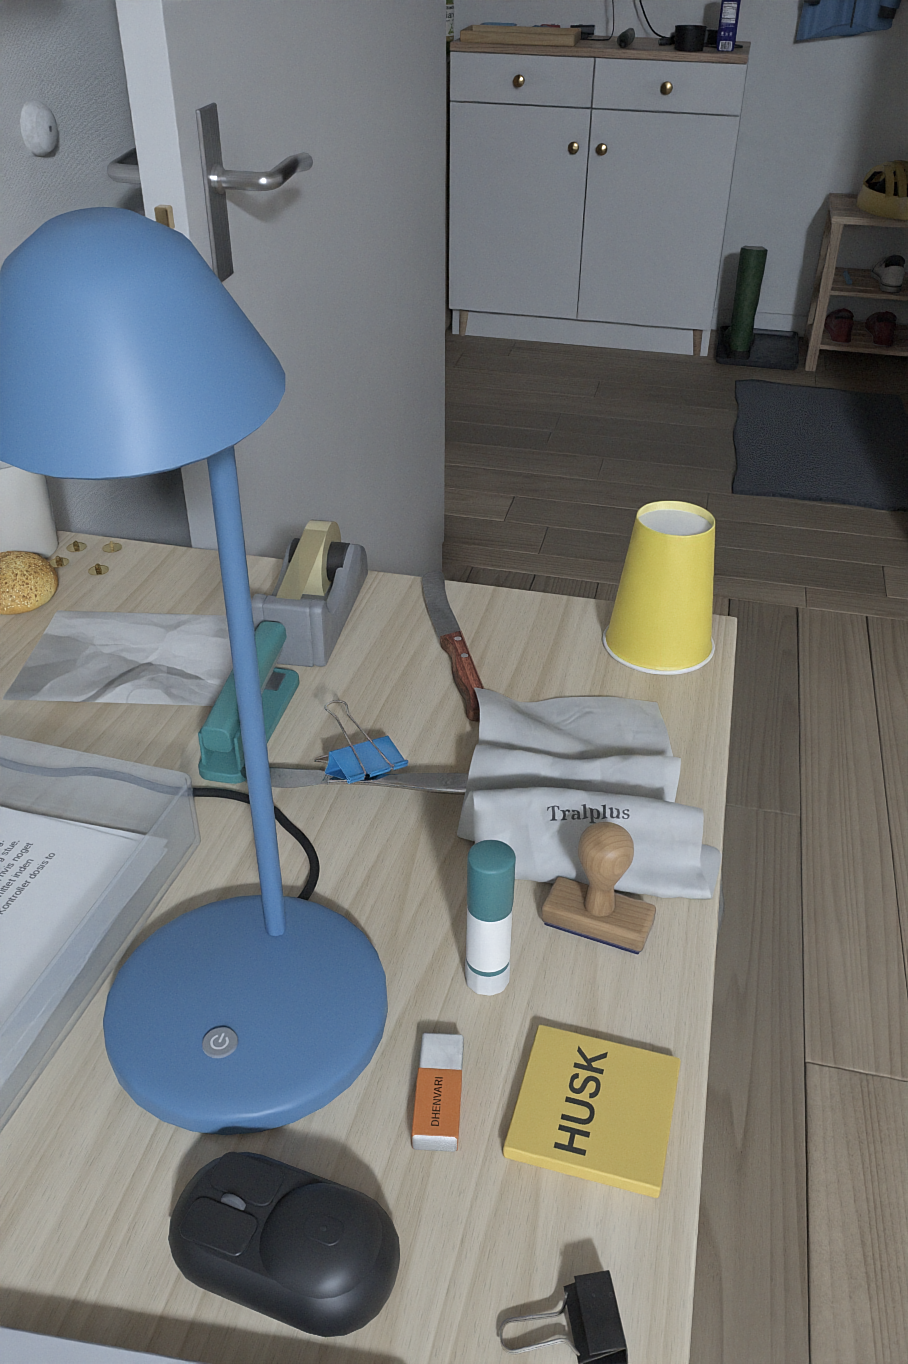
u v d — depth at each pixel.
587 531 2.671
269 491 1.297
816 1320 1.212
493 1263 0.512
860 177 3.535
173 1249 0.496
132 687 0.867
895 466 2.969
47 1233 0.520
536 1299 0.499
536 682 0.882
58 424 0.355
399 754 0.778
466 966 0.635
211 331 0.366
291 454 1.357
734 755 1.994
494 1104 0.578
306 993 0.607
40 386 0.353
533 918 0.682
